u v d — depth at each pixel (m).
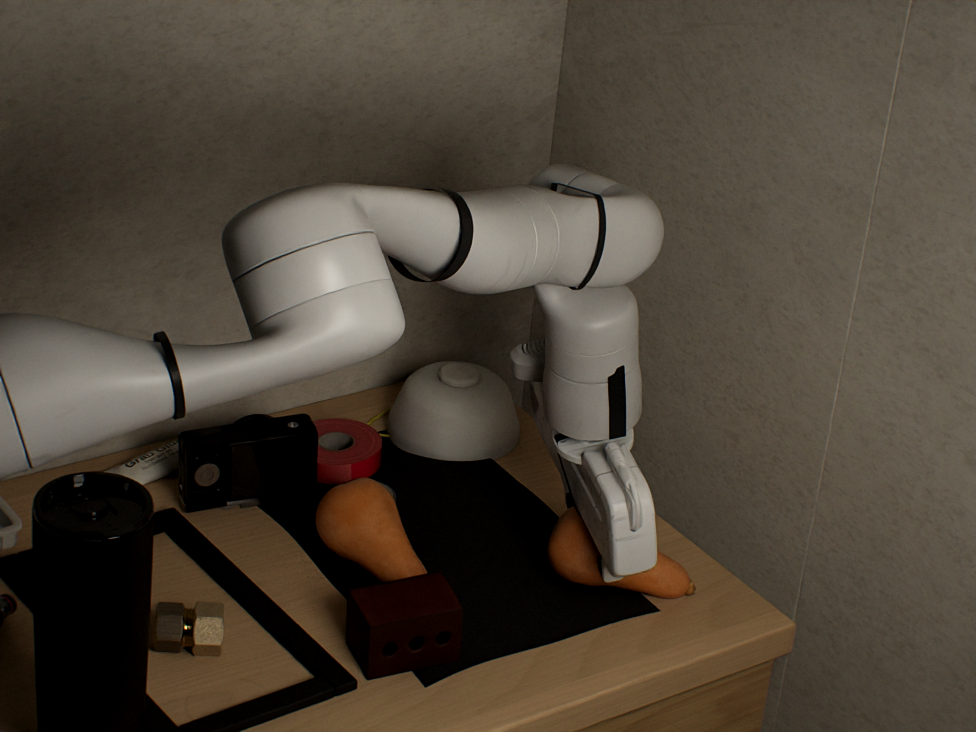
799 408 1.884
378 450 1.952
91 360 1.316
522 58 2.028
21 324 1.322
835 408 1.847
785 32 1.804
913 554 1.805
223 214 1.915
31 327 1.321
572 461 1.742
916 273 1.738
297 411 2.046
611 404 1.696
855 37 1.741
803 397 1.877
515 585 1.832
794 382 1.882
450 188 2.047
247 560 1.829
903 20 1.695
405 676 1.713
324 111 1.928
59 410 1.311
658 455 2.058
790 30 1.799
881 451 1.812
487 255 1.491
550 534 1.903
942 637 1.797
